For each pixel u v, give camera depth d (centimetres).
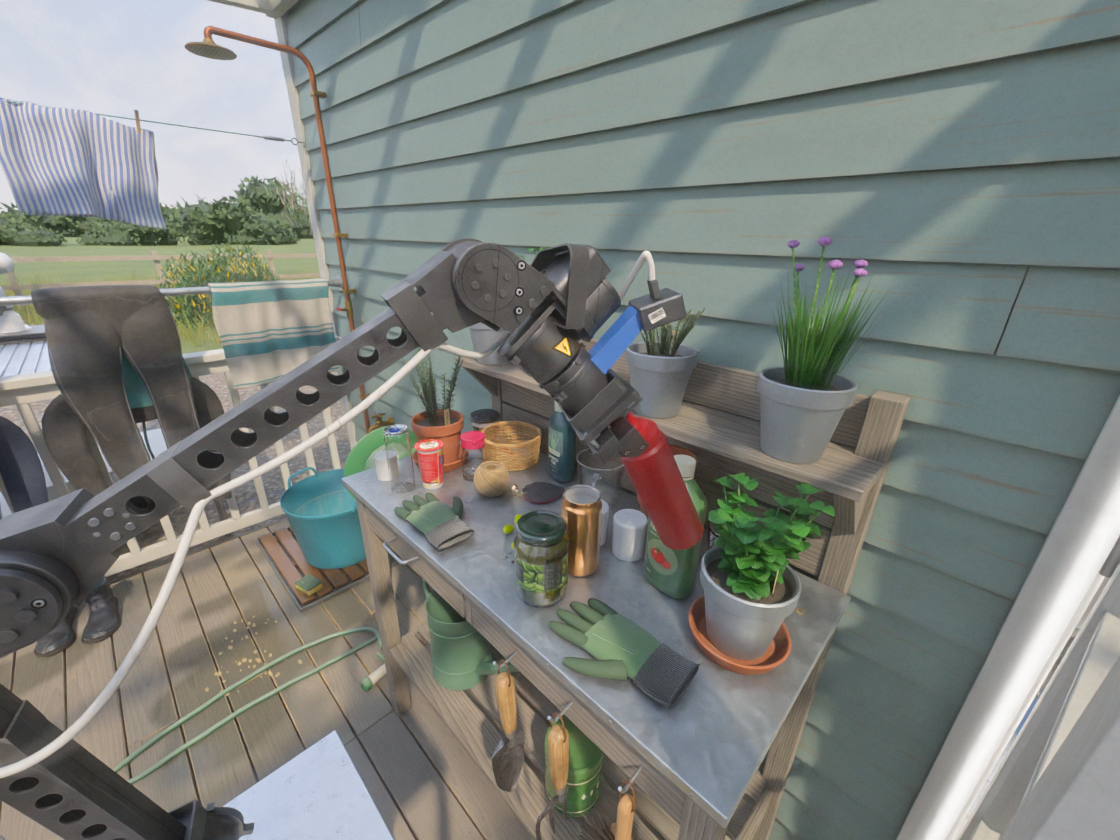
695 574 79.2
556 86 104.2
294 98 196.7
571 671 66.5
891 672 86.0
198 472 33.8
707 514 98.9
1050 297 59.5
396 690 144.1
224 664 165.1
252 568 211.9
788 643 68.2
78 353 157.7
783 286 81.3
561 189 109.7
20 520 32.0
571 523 80.6
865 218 70.5
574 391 43.9
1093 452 58.8
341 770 71.3
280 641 174.6
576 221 109.6
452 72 126.6
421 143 144.3
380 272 187.4
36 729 36.8
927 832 86.3
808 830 108.2
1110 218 54.4
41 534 31.0
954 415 68.9
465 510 104.6
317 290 206.6
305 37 177.8
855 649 88.6
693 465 72.9
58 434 166.2
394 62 143.1
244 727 144.4
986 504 69.0
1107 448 57.6
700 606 75.8
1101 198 54.6
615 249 104.6
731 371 88.5
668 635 72.7
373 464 170.5
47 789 36.9
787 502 62.5
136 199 168.6
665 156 90.1
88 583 33.2
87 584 33.2
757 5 72.8
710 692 63.8
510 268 37.2
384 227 174.2
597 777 97.1
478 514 103.2
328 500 229.2
